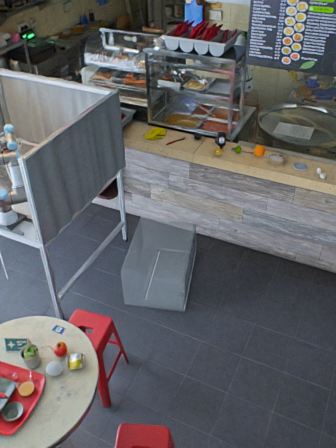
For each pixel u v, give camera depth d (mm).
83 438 2672
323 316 3336
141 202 4216
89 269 3779
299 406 2796
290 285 3585
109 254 3917
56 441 1890
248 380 2943
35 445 1877
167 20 7978
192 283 3626
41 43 5216
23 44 5124
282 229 3676
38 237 2861
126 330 3279
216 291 3553
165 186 3979
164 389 2907
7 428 1932
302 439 2637
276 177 3279
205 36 3494
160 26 8096
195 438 2657
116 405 2829
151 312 3404
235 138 3737
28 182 2616
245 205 3709
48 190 2776
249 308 3412
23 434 1915
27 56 4980
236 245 3969
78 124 2896
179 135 3725
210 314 3376
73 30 6121
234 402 2826
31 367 2159
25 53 5062
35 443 1884
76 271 3764
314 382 2921
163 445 2168
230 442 2634
